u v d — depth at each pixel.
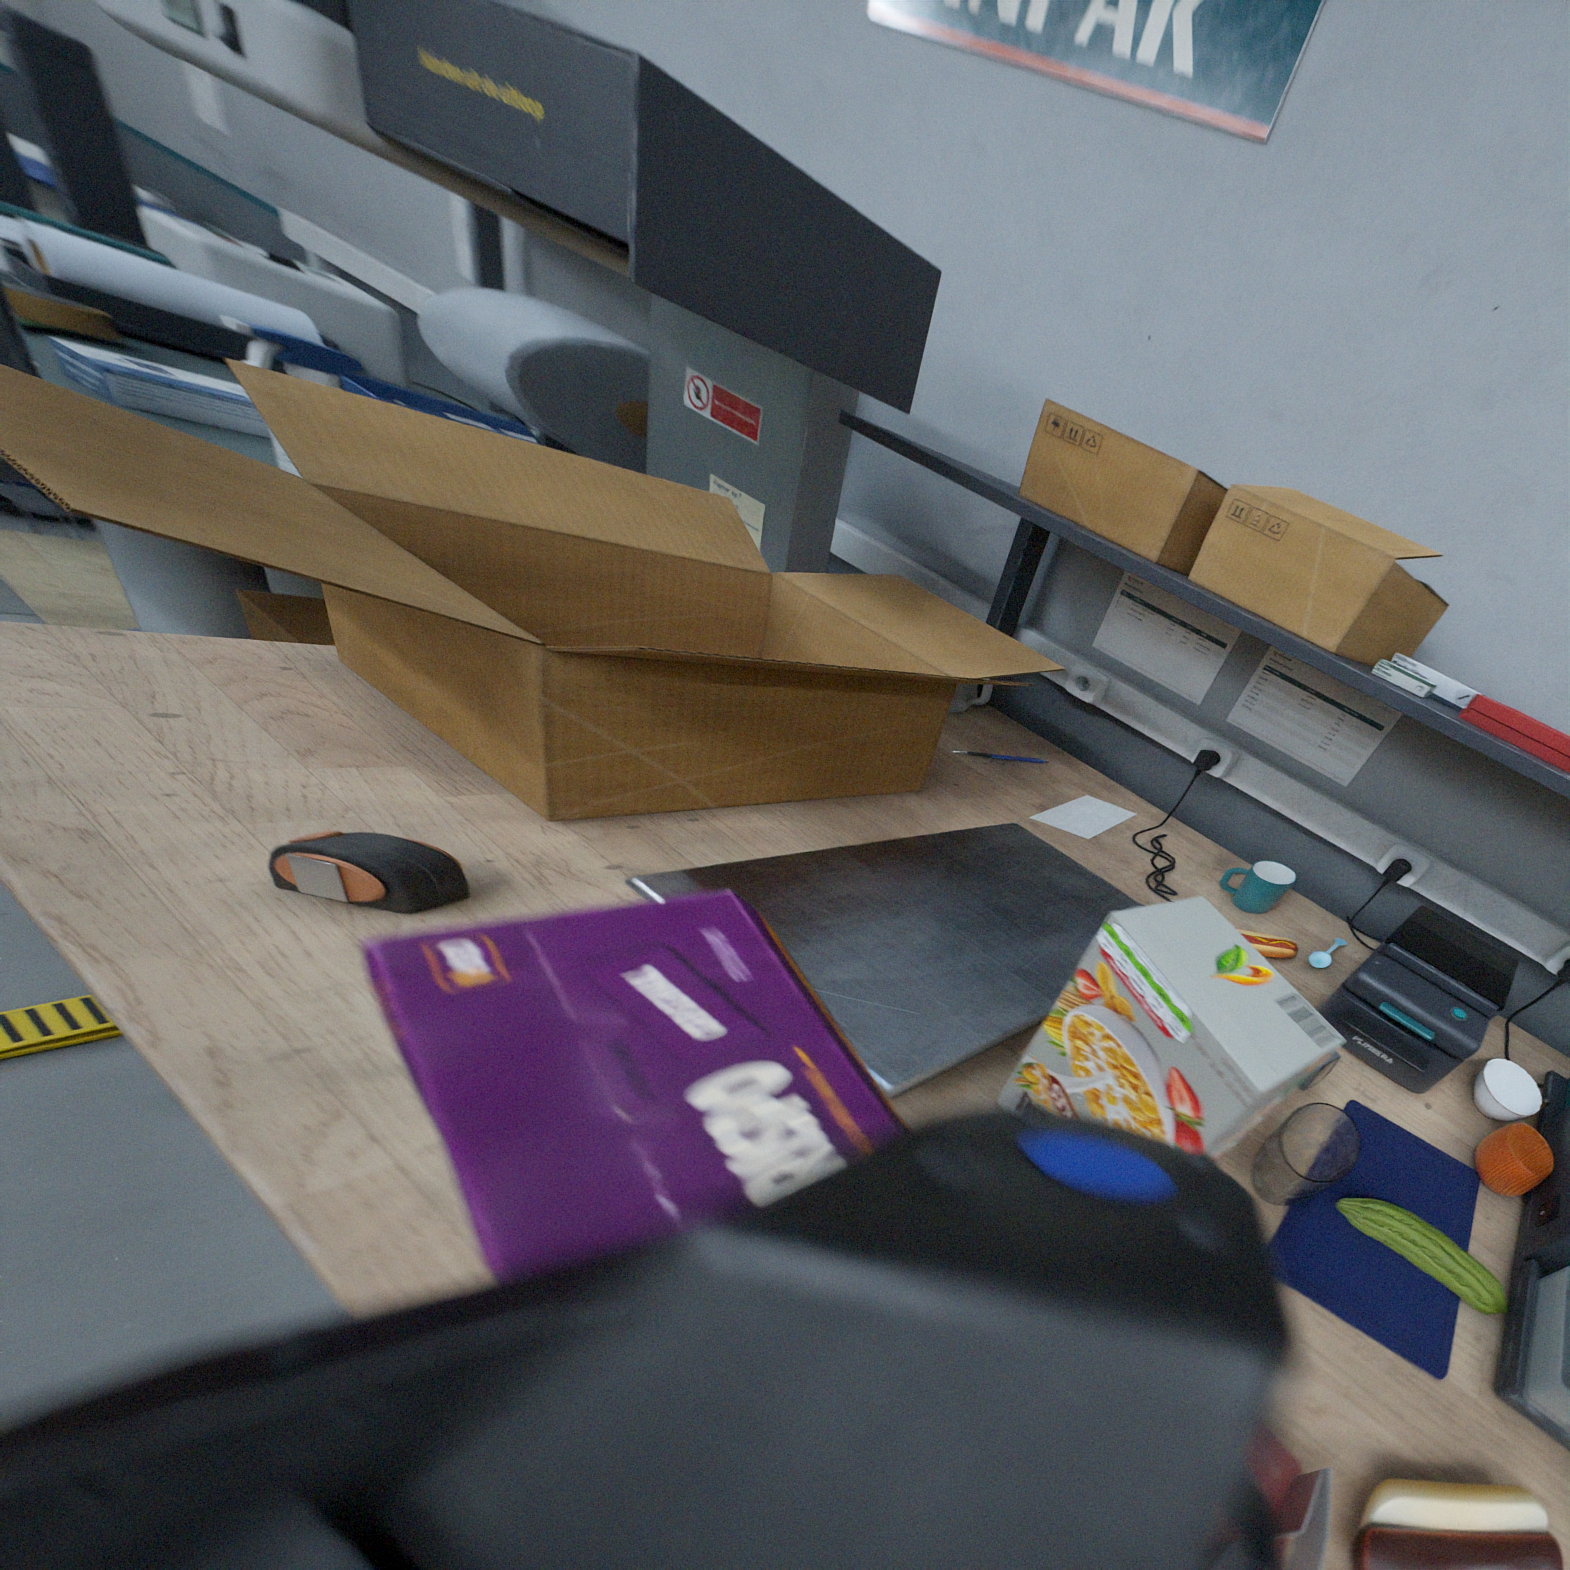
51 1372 0.523
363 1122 0.298
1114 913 0.345
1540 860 0.855
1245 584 0.614
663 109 0.353
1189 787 0.969
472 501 0.546
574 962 0.154
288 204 1.598
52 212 1.452
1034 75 0.807
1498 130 0.647
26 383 0.365
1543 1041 0.934
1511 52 0.625
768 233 0.414
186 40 0.445
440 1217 0.282
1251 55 0.707
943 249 0.929
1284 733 0.947
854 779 0.684
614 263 0.563
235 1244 0.621
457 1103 0.123
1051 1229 0.059
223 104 1.577
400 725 0.516
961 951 0.512
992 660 0.754
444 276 1.431
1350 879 0.980
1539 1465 0.390
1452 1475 0.365
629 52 0.336
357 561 0.378
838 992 0.429
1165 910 0.370
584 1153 0.127
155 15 0.451
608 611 0.658
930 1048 0.421
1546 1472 0.388
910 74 0.870
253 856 0.380
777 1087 0.153
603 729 0.476
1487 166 0.659
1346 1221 0.485
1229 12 0.703
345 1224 0.268
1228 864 0.969
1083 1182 0.073
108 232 1.180
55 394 0.372
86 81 1.086
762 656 0.801
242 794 0.410
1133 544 0.653
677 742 0.522
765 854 0.565
